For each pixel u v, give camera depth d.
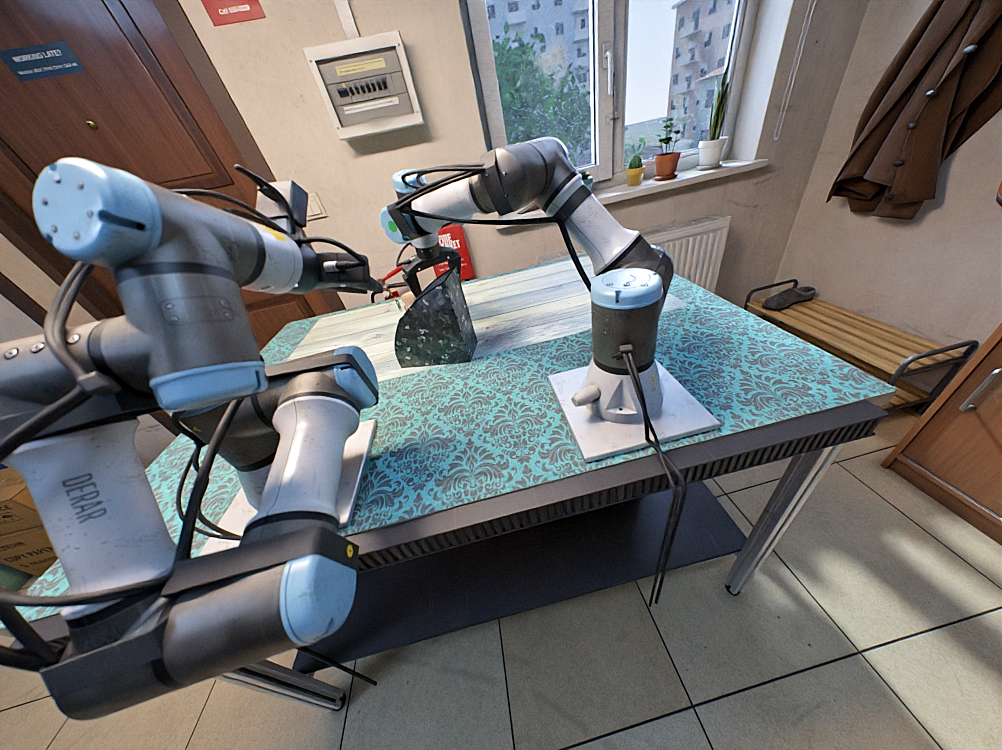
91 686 0.211
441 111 1.119
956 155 1.075
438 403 0.610
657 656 0.864
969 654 0.778
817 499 1.113
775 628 0.869
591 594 1.002
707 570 1.000
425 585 0.896
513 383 0.620
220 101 0.996
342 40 0.930
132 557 0.231
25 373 0.201
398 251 1.347
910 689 0.749
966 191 1.073
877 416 0.429
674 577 1.000
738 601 0.927
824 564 0.963
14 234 1.178
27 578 1.412
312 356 0.402
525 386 0.606
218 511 0.490
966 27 0.923
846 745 0.703
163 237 0.210
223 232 0.246
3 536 1.236
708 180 1.431
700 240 1.444
